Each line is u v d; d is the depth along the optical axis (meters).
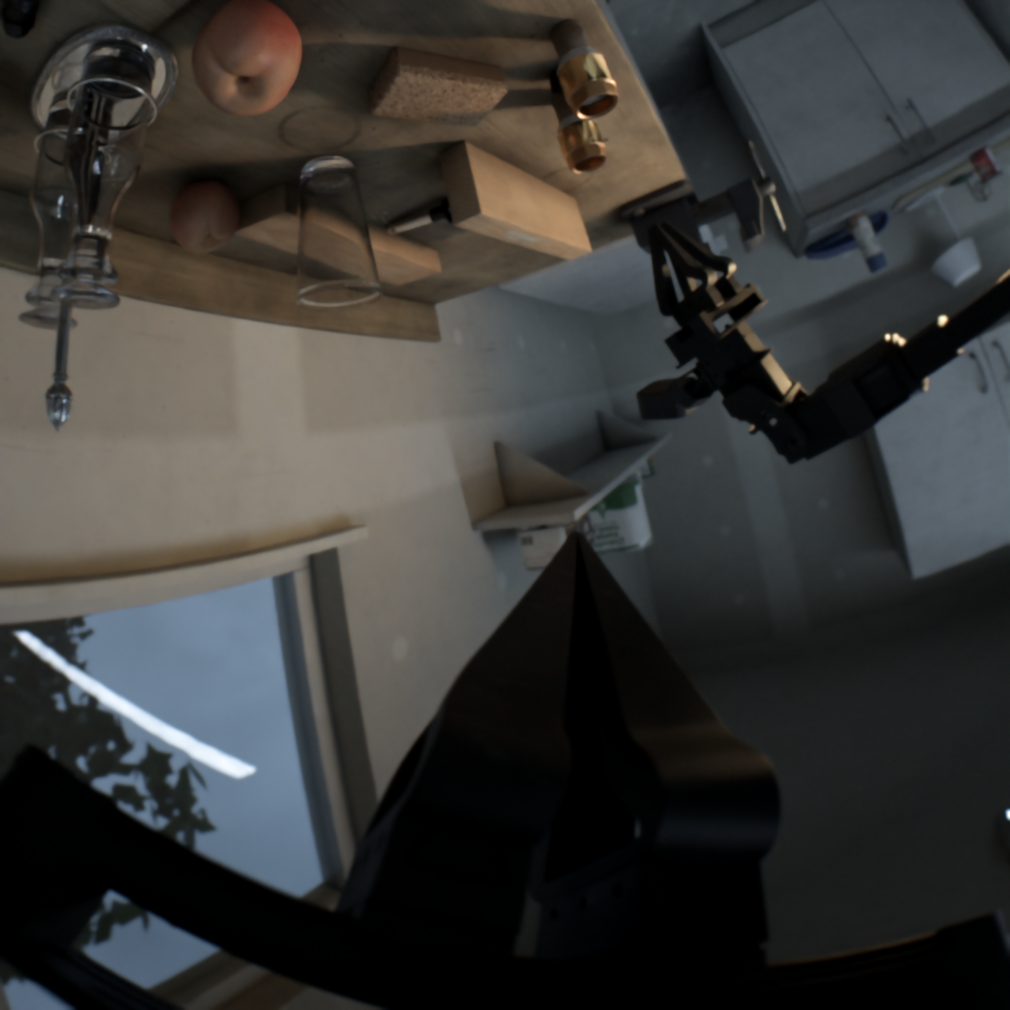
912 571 0.943
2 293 0.503
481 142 0.603
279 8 0.367
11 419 0.446
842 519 1.336
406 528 0.838
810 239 1.544
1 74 0.388
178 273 0.703
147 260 0.670
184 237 0.536
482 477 1.101
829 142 1.491
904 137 1.334
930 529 0.972
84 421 0.514
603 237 1.000
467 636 0.797
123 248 0.647
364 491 0.810
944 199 1.538
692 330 0.343
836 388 0.291
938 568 0.895
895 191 1.292
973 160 1.171
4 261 0.503
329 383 0.874
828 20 1.616
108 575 0.423
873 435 1.264
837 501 1.379
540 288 1.449
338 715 0.561
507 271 1.082
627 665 0.063
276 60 0.344
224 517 0.591
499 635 0.070
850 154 1.434
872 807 0.397
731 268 0.411
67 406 0.286
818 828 0.419
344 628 0.632
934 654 0.784
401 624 0.705
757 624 1.322
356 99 0.499
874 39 1.488
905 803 0.354
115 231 0.647
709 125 2.291
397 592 0.739
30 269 0.527
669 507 1.744
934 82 1.313
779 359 1.744
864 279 1.650
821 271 1.770
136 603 0.476
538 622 0.074
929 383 1.172
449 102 0.474
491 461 1.161
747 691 1.103
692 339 0.342
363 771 0.493
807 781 0.582
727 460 1.699
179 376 0.651
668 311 0.397
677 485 1.767
